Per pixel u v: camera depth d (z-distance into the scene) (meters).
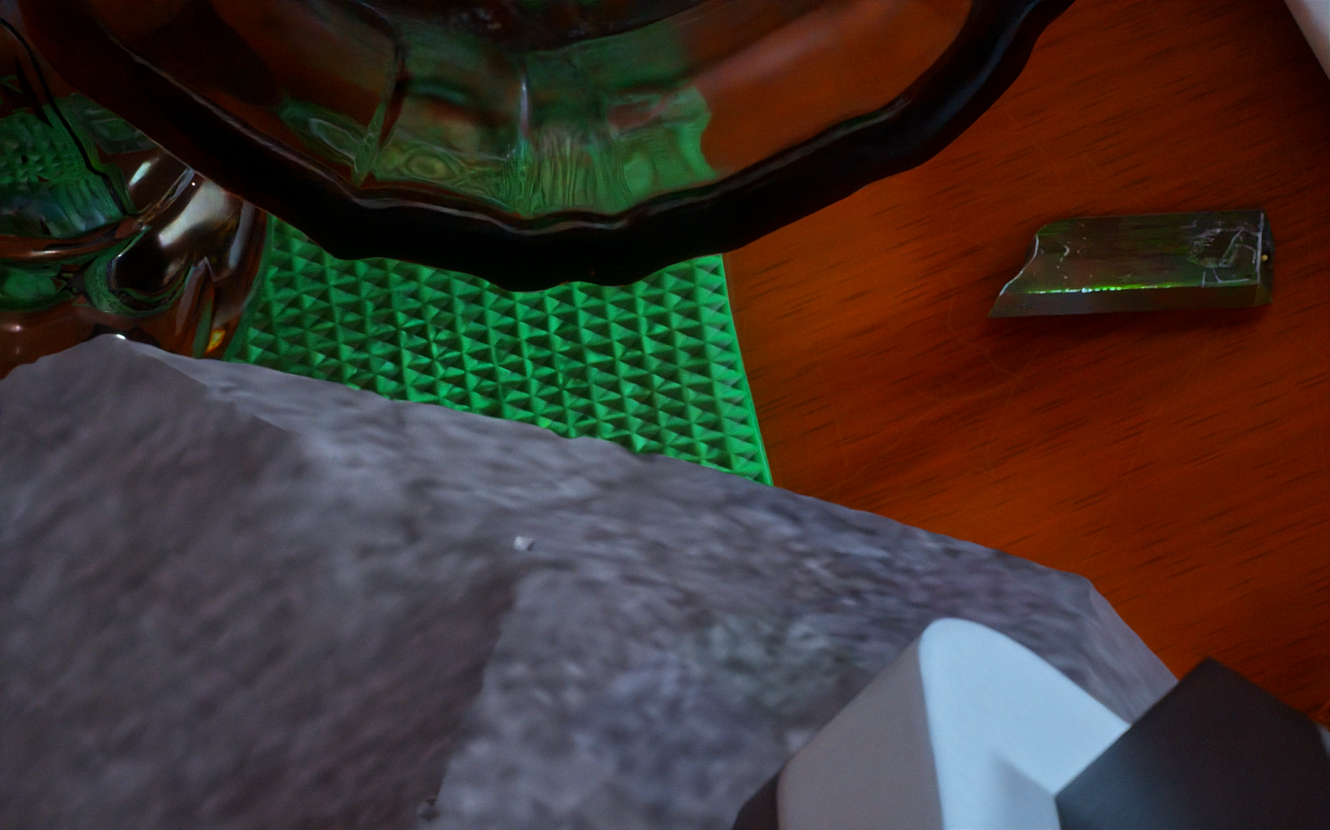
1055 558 0.389
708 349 0.365
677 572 0.092
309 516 0.095
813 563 0.097
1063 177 0.376
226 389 0.099
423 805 0.084
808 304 0.379
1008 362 0.382
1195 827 0.064
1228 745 0.065
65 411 0.102
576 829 0.084
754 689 0.087
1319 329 0.383
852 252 0.377
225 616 0.094
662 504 0.099
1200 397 0.384
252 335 0.363
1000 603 0.096
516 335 0.364
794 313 0.379
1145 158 0.376
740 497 0.101
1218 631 0.393
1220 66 0.373
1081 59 0.372
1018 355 0.382
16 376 0.104
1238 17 0.372
